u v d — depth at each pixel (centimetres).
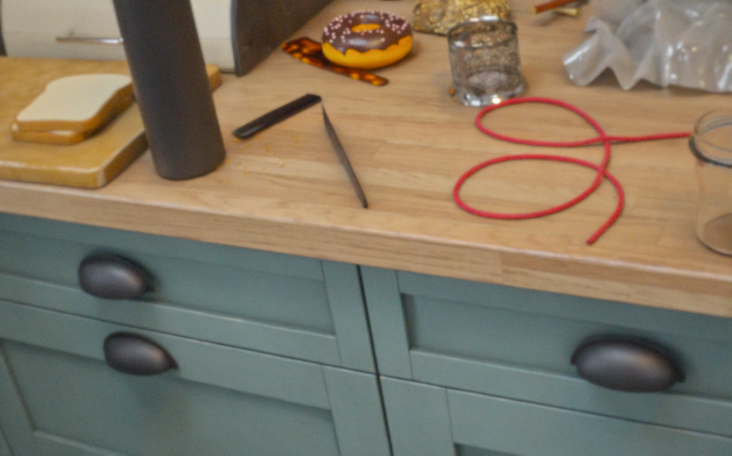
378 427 117.5
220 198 109.2
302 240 104.6
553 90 118.1
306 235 104.1
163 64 106.5
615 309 96.2
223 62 133.0
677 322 94.1
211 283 117.8
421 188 105.2
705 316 92.5
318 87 127.0
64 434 146.9
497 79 115.9
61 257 126.6
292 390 120.2
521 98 116.5
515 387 106.1
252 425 127.9
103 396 137.9
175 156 111.7
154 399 133.4
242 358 121.0
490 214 98.9
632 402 100.9
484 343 105.9
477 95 116.9
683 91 113.9
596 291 93.3
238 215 106.5
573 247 93.6
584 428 105.2
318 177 109.8
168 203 110.0
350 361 113.9
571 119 112.2
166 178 114.3
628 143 106.6
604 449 105.5
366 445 119.9
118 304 125.3
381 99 122.1
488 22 132.7
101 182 114.4
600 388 101.7
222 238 109.1
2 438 153.5
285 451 127.8
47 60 141.5
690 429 100.1
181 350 124.8
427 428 114.4
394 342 109.8
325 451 124.7
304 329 115.0
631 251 91.9
